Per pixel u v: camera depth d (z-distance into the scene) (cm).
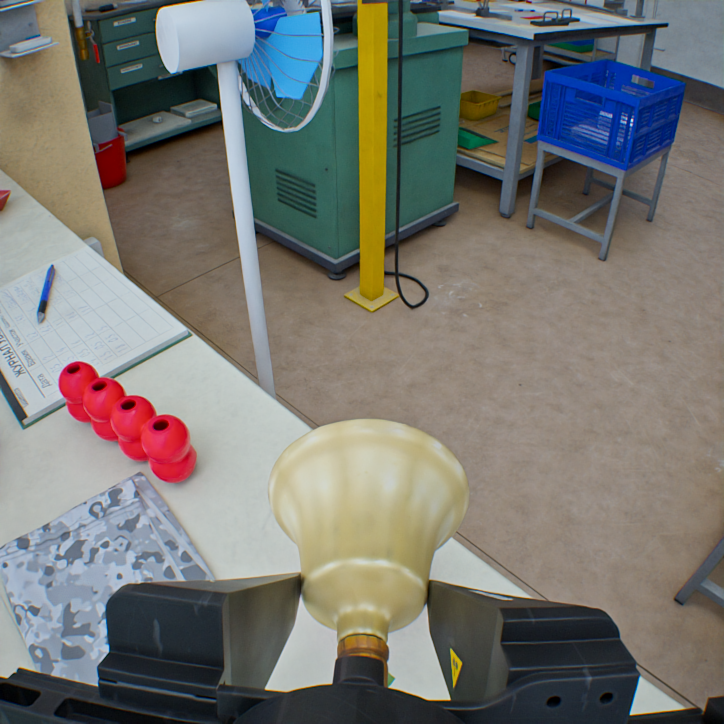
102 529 45.8
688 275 219.1
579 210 261.3
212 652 12.3
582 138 206.0
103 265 77.8
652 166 311.1
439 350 185.0
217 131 353.6
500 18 215.0
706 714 10.6
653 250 233.9
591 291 209.5
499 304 203.5
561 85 200.1
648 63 291.2
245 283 95.5
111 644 12.5
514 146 230.6
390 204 214.8
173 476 48.6
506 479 145.9
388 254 230.1
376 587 18.4
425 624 40.3
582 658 11.0
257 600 14.8
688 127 381.7
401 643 39.3
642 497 138.9
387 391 171.5
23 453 53.1
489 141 260.1
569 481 144.4
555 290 210.0
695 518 132.5
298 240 220.0
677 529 130.6
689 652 106.0
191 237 245.6
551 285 212.5
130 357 62.5
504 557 128.8
